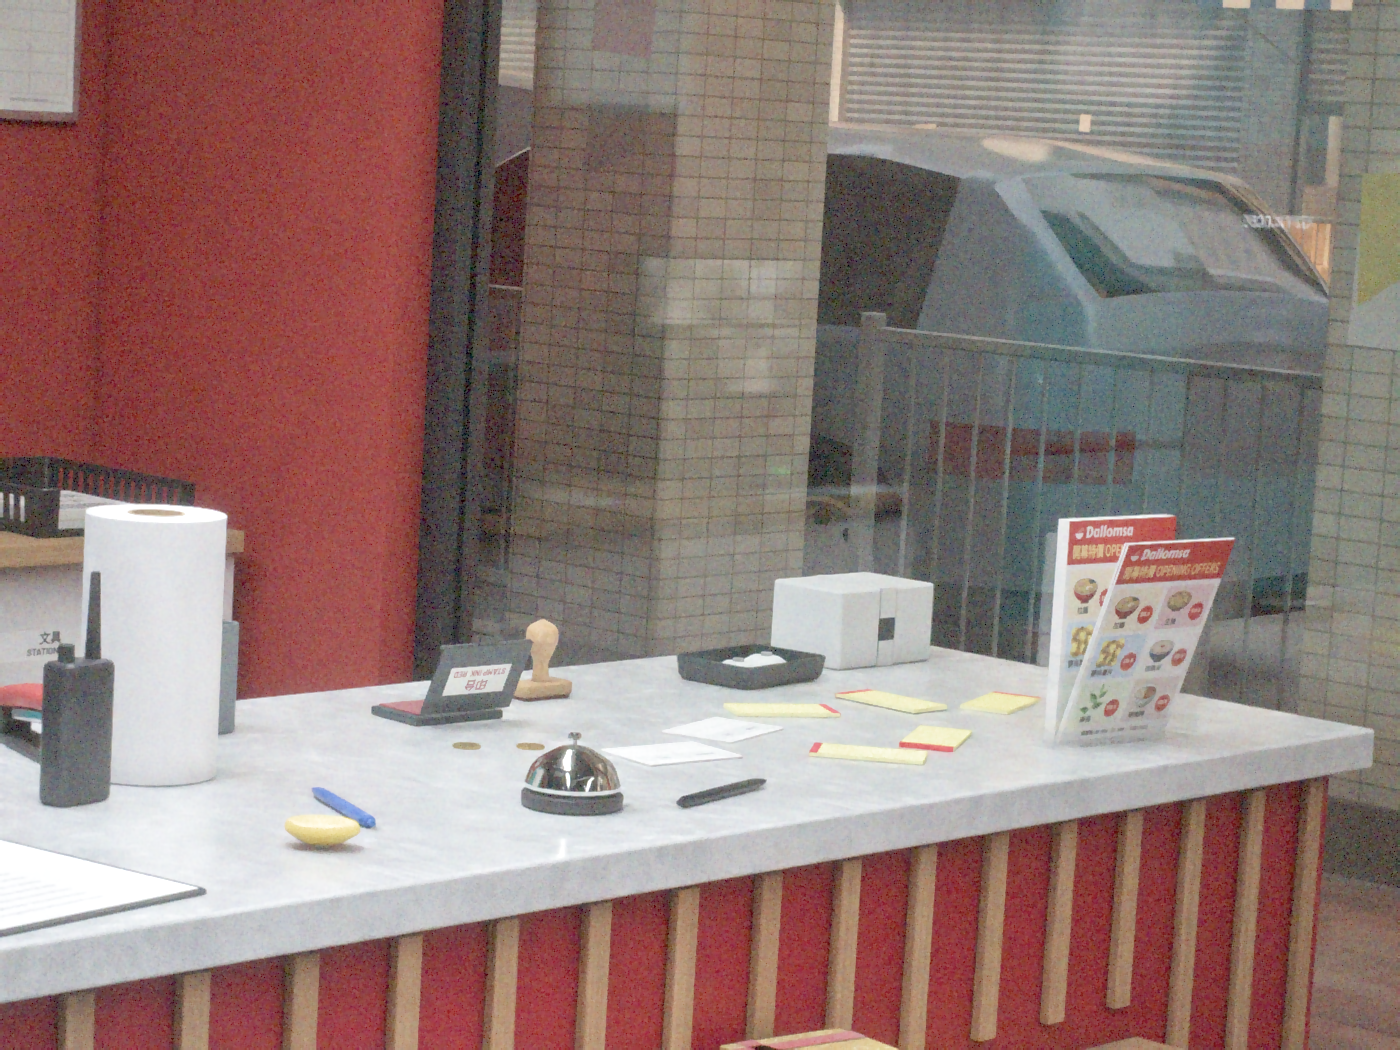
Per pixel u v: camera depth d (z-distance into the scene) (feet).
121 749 9.281
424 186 14.876
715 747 10.351
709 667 11.483
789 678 11.576
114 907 7.858
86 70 16.117
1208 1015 11.085
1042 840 10.340
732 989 9.417
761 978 9.438
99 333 16.319
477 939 8.700
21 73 15.812
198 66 15.707
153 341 16.031
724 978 9.388
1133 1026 10.794
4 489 14.891
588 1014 8.965
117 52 16.124
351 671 15.147
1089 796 10.263
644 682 11.471
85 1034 7.797
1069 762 10.432
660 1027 9.228
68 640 14.921
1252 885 11.106
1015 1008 10.344
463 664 10.378
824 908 9.654
